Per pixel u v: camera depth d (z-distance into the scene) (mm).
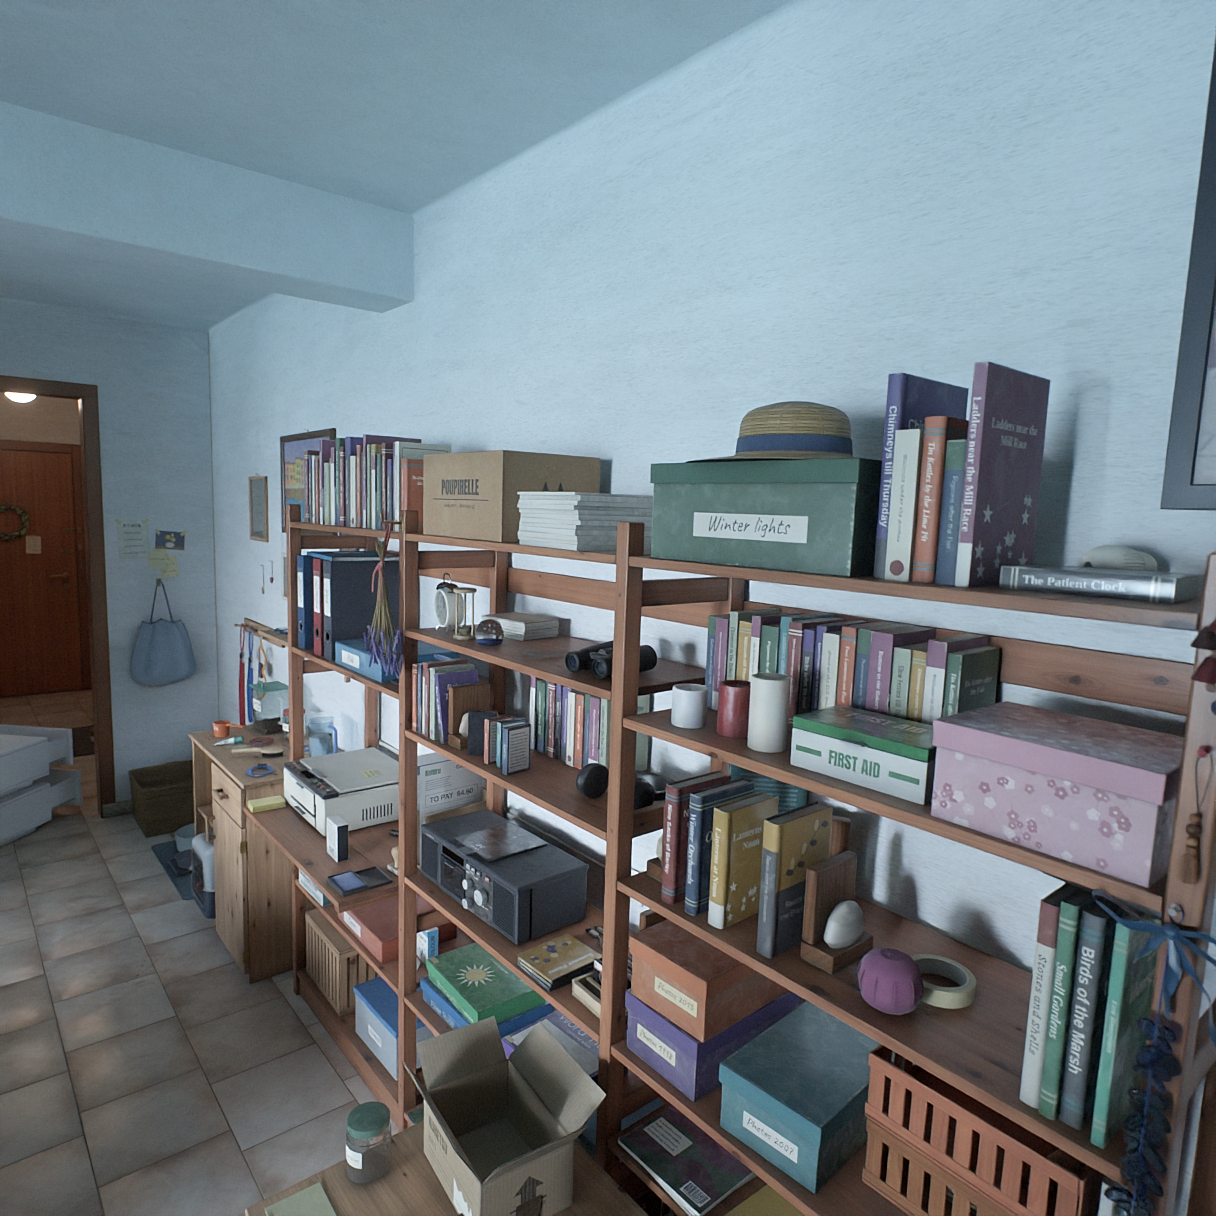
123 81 1844
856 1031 1421
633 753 1486
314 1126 2354
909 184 1335
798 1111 1226
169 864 3956
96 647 4400
